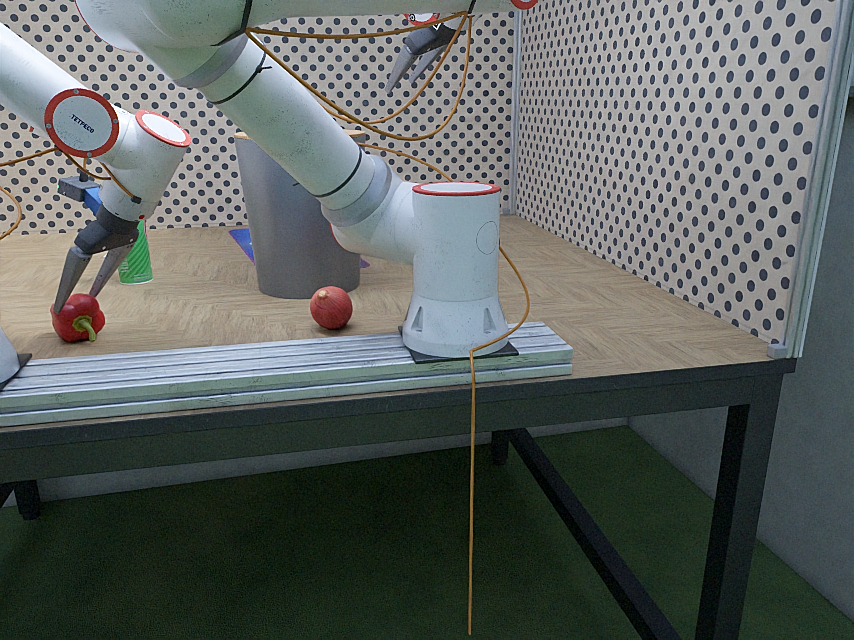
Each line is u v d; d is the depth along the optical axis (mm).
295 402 873
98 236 993
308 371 870
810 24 937
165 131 950
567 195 1783
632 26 1400
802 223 951
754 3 1042
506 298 1304
